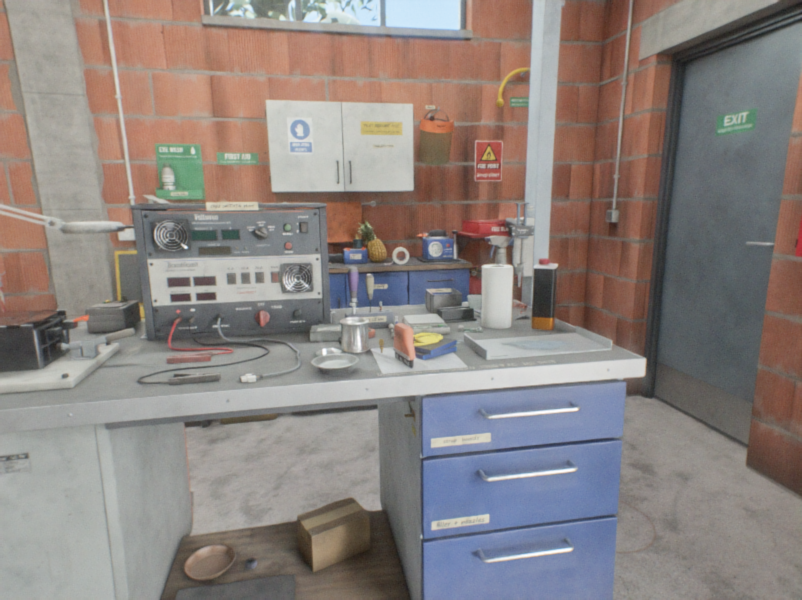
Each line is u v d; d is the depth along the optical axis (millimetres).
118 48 2939
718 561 1878
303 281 1570
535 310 1583
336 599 1491
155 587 1473
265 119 3153
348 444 2765
